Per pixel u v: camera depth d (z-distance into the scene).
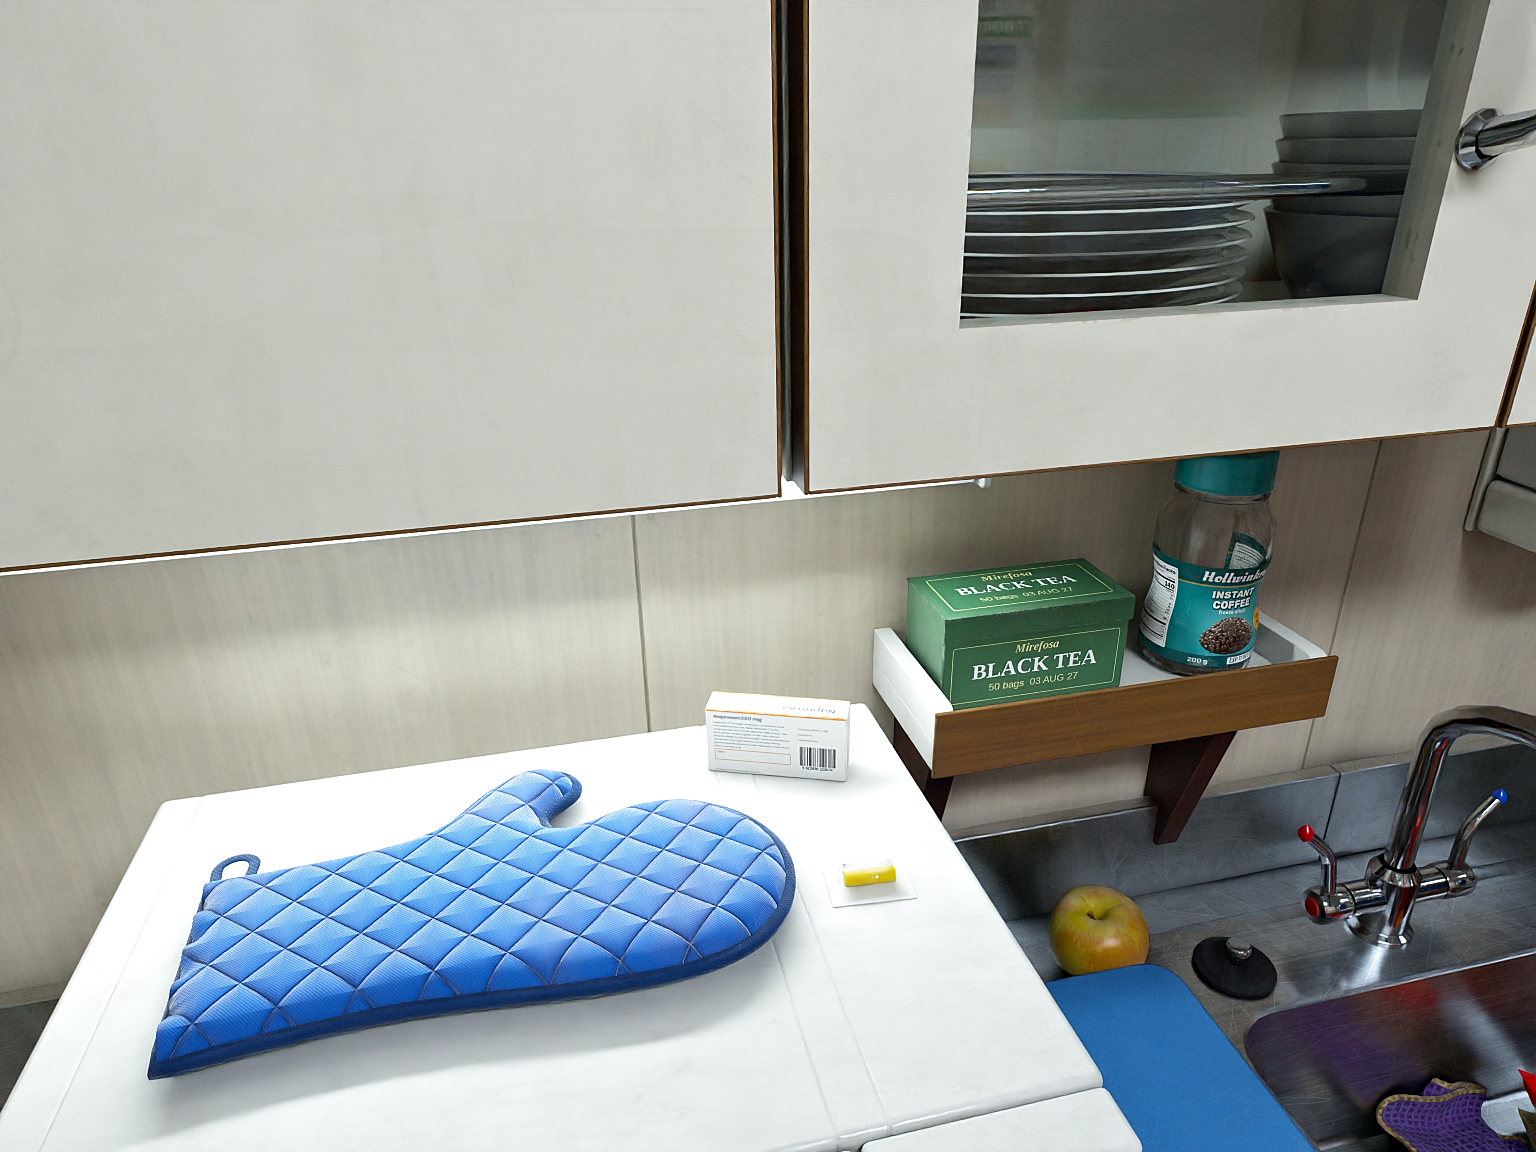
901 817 0.590
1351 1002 0.809
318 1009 0.440
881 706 0.791
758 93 0.298
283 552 0.635
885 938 0.502
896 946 0.497
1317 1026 0.809
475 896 0.495
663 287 0.314
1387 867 0.864
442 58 0.276
